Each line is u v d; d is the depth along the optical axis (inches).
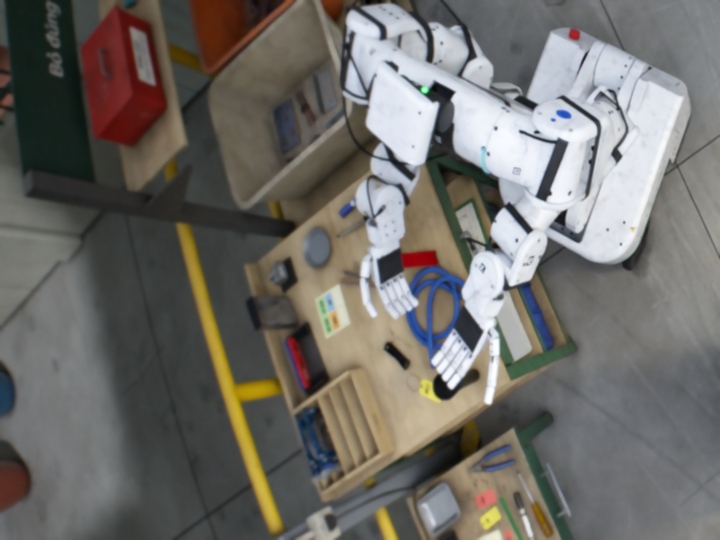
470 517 72.36
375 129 38.37
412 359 61.42
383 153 55.43
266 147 70.69
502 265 49.07
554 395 90.87
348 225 63.80
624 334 91.11
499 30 98.69
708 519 86.78
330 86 73.27
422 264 62.22
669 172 93.52
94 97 44.64
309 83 73.74
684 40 95.80
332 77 73.52
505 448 72.58
